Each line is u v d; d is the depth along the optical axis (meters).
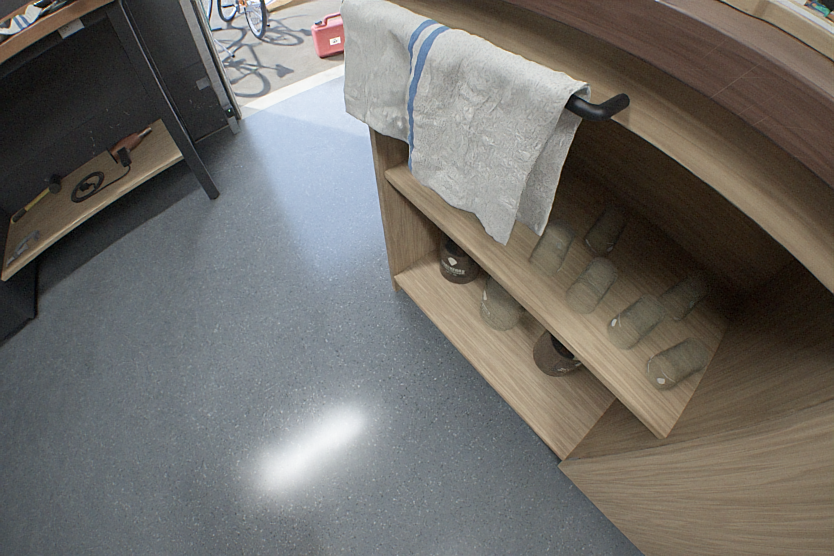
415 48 0.282
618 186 0.636
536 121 0.235
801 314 0.287
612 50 0.208
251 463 0.793
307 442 0.834
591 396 0.805
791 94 0.119
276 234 1.226
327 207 1.298
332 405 0.893
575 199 0.641
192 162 1.155
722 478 0.290
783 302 0.348
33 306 0.986
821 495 0.178
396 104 0.383
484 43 0.241
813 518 0.189
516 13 0.250
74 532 0.602
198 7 1.151
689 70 0.160
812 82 0.107
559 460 0.804
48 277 1.108
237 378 0.925
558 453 0.731
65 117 1.043
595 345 0.476
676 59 0.162
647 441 0.436
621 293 0.524
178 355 0.954
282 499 0.746
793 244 0.166
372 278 1.122
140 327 1.002
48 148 1.051
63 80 0.950
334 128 1.590
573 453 0.702
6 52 0.481
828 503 0.172
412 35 0.280
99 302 1.050
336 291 1.094
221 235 1.226
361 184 1.366
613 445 0.542
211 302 1.065
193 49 1.282
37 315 1.001
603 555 0.654
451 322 0.929
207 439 0.818
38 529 0.576
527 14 0.243
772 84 0.125
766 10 0.169
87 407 0.827
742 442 0.248
